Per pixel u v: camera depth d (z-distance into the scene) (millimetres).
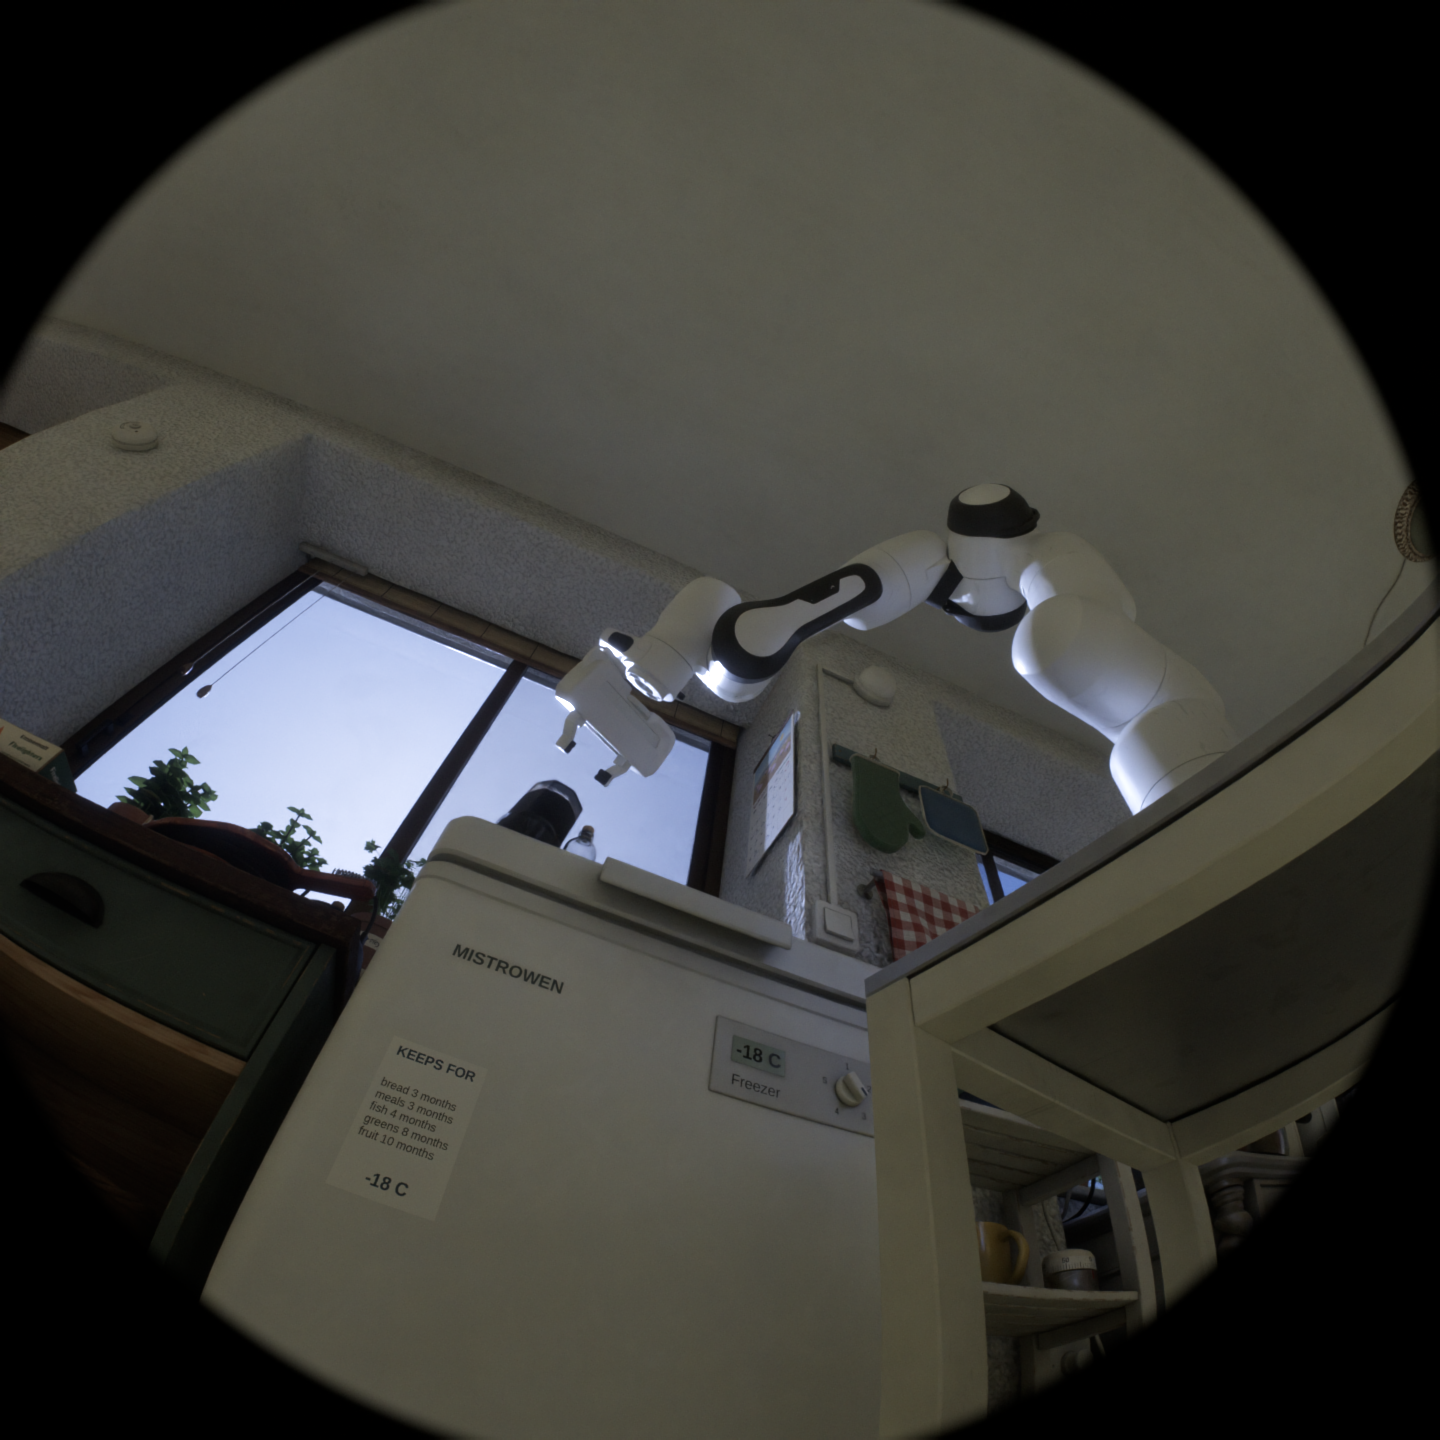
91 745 1316
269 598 1885
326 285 1695
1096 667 607
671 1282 425
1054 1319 629
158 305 1753
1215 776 321
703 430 1816
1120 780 563
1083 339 1545
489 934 579
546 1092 497
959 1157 354
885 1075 400
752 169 1441
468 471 1963
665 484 1917
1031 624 643
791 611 823
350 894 806
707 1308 419
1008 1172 809
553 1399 345
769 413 1767
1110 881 346
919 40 1223
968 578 913
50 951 550
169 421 1552
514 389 1814
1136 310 1483
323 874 787
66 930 570
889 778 1461
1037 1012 445
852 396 1714
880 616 923
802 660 1877
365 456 1802
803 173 1432
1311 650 1903
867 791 1390
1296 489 1644
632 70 1341
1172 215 1339
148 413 1542
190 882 658
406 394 1854
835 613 842
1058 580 759
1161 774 505
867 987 461
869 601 867
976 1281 301
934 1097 375
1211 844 305
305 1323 325
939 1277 292
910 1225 321
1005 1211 836
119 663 1387
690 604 890
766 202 1479
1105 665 605
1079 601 619
